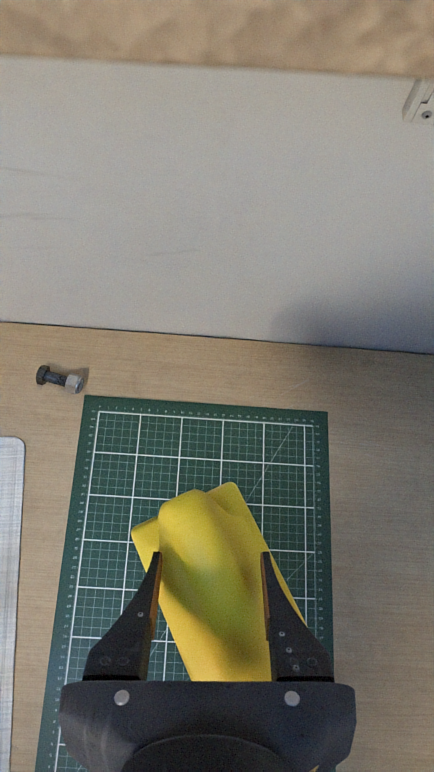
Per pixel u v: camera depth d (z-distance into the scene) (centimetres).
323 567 59.3
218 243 50.6
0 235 50.9
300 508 61.4
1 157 41.4
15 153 41.0
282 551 59.5
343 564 59.8
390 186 42.4
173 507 27.9
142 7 5.2
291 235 49.0
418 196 43.3
